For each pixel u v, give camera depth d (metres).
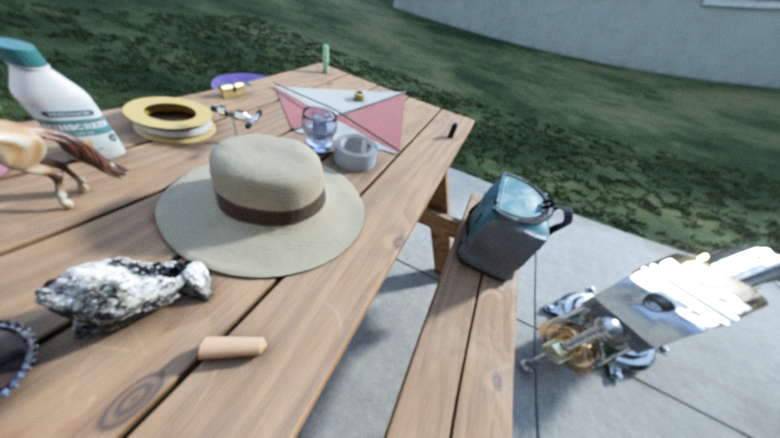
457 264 0.915
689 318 0.798
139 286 0.323
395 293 1.295
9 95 1.773
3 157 0.368
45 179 0.473
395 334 1.151
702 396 1.250
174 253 0.416
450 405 0.612
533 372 1.157
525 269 1.578
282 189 0.419
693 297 0.855
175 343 0.334
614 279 1.655
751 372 1.386
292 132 0.738
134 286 0.320
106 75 2.173
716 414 1.211
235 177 0.404
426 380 0.637
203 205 0.478
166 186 0.512
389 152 0.764
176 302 0.367
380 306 1.230
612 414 1.113
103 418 0.285
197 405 0.298
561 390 1.131
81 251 0.397
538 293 1.467
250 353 0.324
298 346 0.353
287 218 0.451
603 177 2.619
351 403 0.951
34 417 0.282
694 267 1.117
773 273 1.272
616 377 1.194
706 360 1.380
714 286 1.062
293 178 0.425
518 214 0.773
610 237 1.954
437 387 0.631
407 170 0.714
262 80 0.937
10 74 0.434
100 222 0.433
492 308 0.815
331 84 1.045
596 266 1.709
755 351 1.476
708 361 1.379
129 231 0.430
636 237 2.006
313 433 0.880
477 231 0.830
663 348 1.304
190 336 0.341
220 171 0.412
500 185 0.871
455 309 0.787
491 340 0.741
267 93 0.876
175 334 0.340
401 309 1.240
